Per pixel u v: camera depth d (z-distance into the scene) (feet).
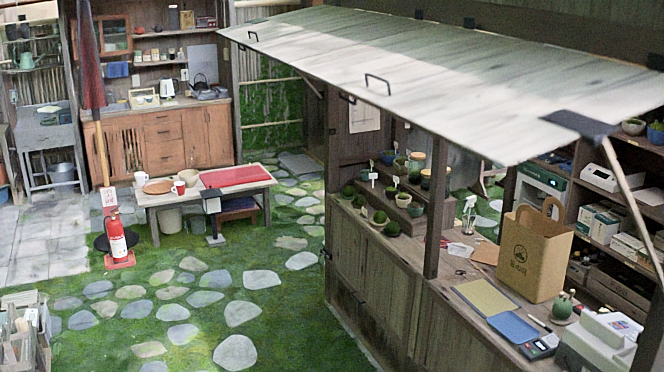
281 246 14.990
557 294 7.697
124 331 11.452
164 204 14.635
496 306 7.532
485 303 7.609
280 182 19.237
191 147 19.222
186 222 16.265
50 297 12.599
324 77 5.400
